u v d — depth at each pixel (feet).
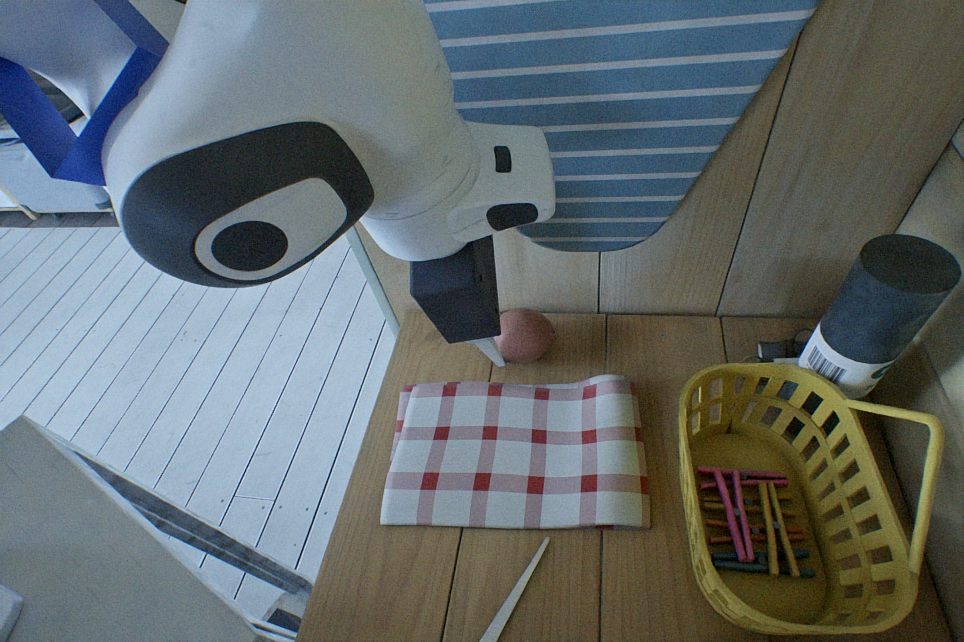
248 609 4.204
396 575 1.453
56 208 8.021
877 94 1.205
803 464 1.422
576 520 1.452
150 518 2.508
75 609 1.496
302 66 0.671
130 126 0.707
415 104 0.783
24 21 0.771
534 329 1.719
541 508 1.499
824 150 1.331
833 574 1.261
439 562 1.459
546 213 1.044
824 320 1.272
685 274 1.744
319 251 0.842
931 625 1.212
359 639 1.363
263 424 5.338
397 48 0.713
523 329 1.714
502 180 1.016
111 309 6.835
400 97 0.758
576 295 1.907
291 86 0.685
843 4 1.076
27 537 1.663
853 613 1.100
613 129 1.235
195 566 1.673
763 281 1.718
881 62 1.151
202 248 0.743
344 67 0.688
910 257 1.093
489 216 1.021
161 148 0.682
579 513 1.457
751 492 1.448
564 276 1.837
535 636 1.312
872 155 1.323
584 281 1.842
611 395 1.637
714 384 1.692
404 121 0.788
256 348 6.032
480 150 1.045
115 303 6.902
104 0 0.714
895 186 1.381
